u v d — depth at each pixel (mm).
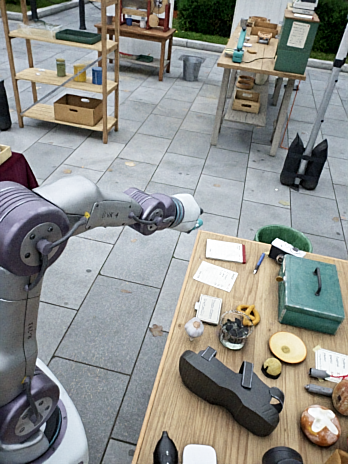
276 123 4003
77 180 481
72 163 3406
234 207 3104
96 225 511
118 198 547
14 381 508
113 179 3260
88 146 3692
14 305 460
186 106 4805
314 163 3274
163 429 940
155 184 3263
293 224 2995
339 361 1146
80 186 473
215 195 3219
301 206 3215
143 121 4301
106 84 3427
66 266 2391
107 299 2214
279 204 3206
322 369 1118
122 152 3665
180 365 1026
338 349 1181
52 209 419
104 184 3184
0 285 440
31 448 584
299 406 1022
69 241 2579
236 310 1257
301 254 1420
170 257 2552
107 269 2405
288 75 3214
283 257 1436
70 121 3737
